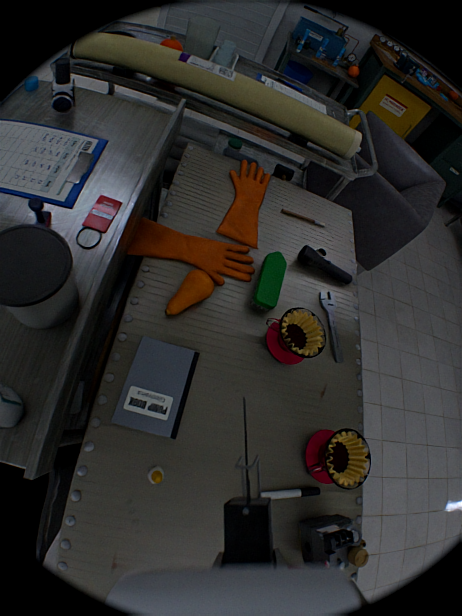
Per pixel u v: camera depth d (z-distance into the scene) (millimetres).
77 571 367
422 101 2016
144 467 469
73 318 457
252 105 779
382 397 1673
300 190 902
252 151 1347
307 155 876
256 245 734
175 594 55
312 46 2079
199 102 802
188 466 494
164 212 686
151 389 512
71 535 390
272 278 667
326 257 823
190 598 54
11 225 474
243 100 769
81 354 429
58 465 566
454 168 2486
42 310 373
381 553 1295
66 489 675
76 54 660
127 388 499
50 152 555
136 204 524
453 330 2195
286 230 807
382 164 1640
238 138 1341
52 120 595
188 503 470
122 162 615
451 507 1547
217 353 594
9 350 403
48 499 476
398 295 2090
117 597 54
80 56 670
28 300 333
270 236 777
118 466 455
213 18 2102
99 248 519
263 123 868
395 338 1903
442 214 2951
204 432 526
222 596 54
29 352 413
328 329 722
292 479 547
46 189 520
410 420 1684
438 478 1595
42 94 617
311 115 798
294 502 530
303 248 772
